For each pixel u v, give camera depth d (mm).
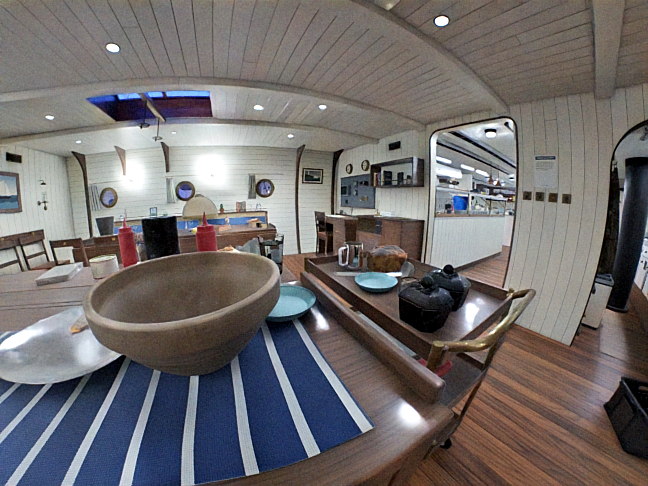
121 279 242
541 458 443
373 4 660
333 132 2812
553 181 1208
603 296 1081
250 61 1131
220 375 232
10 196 977
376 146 3272
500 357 1198
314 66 1265
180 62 961
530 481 375
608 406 478
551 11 400
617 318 1153
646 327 836
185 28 683
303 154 4012
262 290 225
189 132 2378
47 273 387
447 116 1989
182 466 104
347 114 2225
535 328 1386
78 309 272
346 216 3915
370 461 134
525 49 696
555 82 854
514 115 1389
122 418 127
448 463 577
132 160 2577
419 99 1697
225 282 377
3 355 102
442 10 628
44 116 840
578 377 771
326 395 216
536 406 715
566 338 1112
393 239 2556
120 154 2325
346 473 123
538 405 716
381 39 939
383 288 634
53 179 1677
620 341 873
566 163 1082
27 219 1246
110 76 819
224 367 248
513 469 452
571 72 691
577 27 403
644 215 1012
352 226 3338
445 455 620
